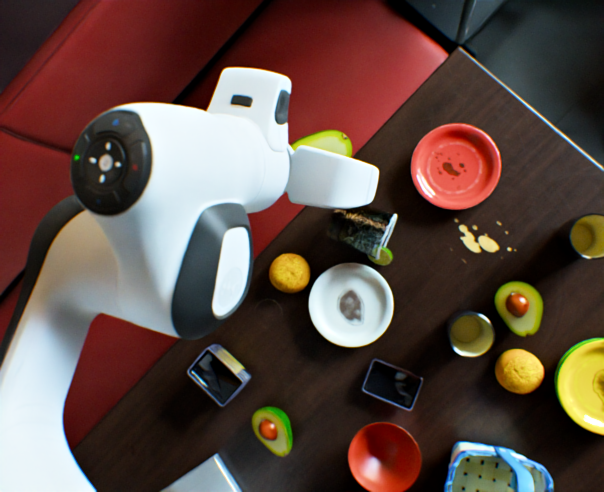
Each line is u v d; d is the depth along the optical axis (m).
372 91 1.216
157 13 0.946
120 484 0.994
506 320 0.850
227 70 0.456
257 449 0.947
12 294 1.381
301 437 0.933
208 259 0.358
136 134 0.316
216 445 0.962
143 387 0.993
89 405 1.321
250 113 0.438
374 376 0.903
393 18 1.219
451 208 0.871
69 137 1.020
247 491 0.948
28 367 0.382
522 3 1.602
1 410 0.365
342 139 0.584
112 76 0.982
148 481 0.984
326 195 0.481
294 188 0.494
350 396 0.920
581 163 0.864
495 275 0.883
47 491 0.335
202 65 1.189
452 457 0.815
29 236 1.172
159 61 1.054
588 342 0.824
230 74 0.453
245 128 0.416
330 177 0.477
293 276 0.911
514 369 0.839
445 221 0.901
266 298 0.955
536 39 1.591
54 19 0.836
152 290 0.356
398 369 0.886
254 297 0.959
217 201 0.374
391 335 0.911
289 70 1.254
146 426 0.989
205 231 0.356
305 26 1.252
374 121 1.216
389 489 0.848
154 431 0.986
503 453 0.756
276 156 0.440
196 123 0.352
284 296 0.949
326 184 0.479
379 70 1.215
